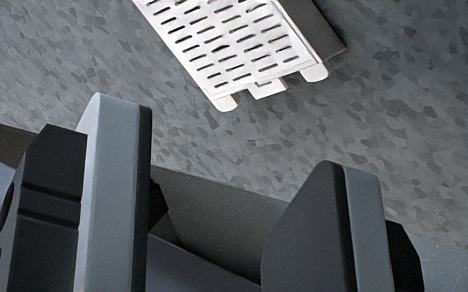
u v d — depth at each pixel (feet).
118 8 0.709
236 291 0.930
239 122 0.712
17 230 0.457
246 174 0.742
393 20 0.589
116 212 0.464
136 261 0.452
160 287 0.938
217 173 0.759
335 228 0.511
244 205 6.558
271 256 0.569
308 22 0.608
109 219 0.460
